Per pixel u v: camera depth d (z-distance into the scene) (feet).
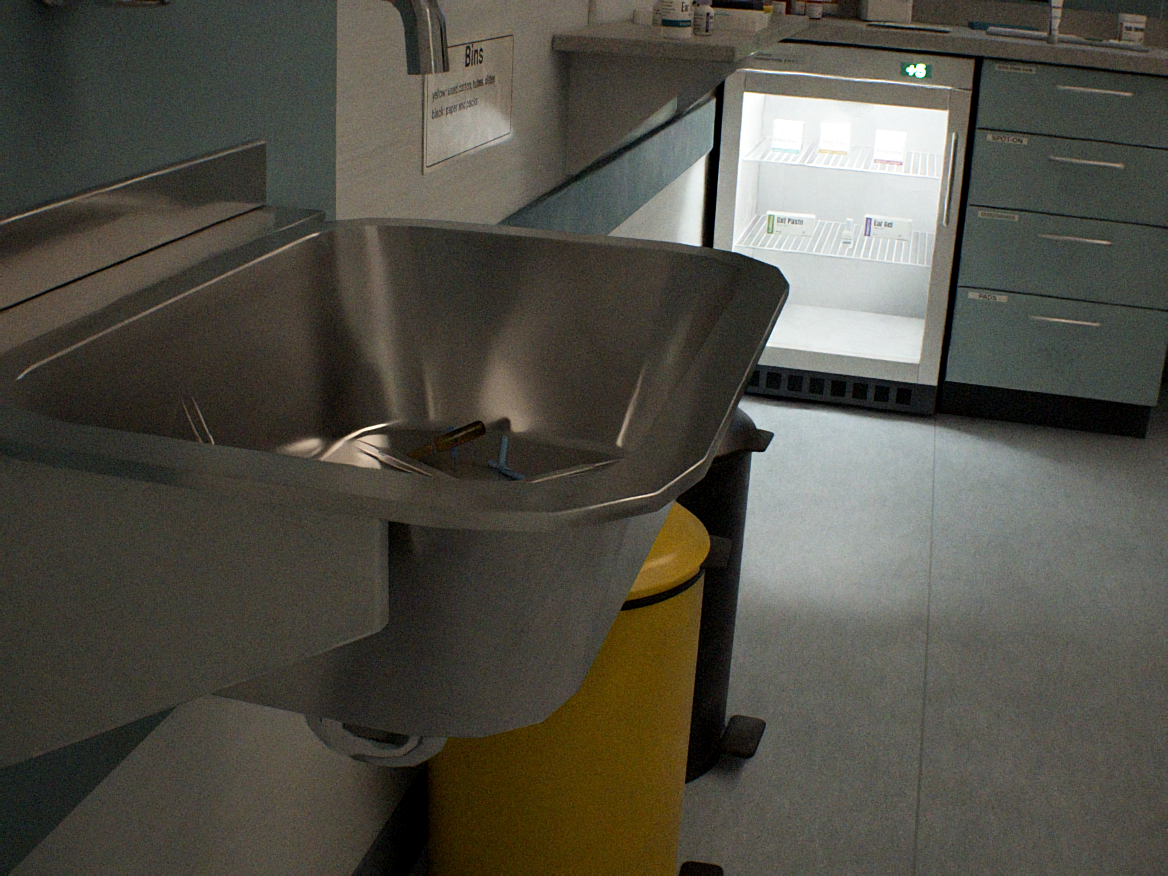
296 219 3.193
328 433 3.047
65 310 2.391
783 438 10.080
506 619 1.839
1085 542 8.477
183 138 2.988
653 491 1.717
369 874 4.770
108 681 1.896
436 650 1.874
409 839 5.182
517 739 4.402
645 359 3.061
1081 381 10.159
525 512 1.645
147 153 2.851
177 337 2.491
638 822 4.594
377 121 4.070
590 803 4.474
